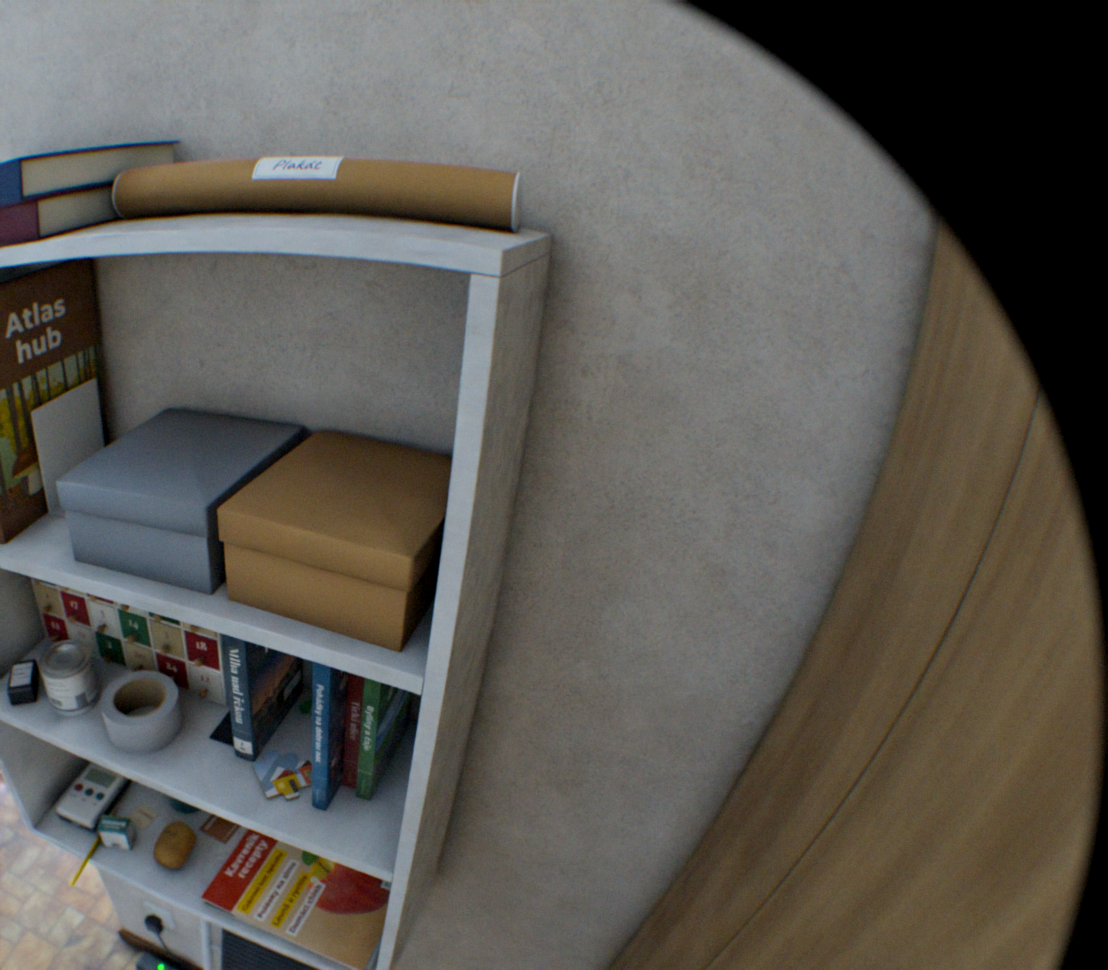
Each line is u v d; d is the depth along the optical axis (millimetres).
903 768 339
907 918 280
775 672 649
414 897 888
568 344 546
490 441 443
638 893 955
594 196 443
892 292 357
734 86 309
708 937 641
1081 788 150
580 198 450
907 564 382
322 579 570
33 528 734
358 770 800
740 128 336
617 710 777
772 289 422
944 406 318
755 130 330
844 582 516
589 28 328
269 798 825
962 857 241
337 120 476
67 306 653
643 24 304
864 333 397
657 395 539
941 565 326
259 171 441
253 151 523
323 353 652
